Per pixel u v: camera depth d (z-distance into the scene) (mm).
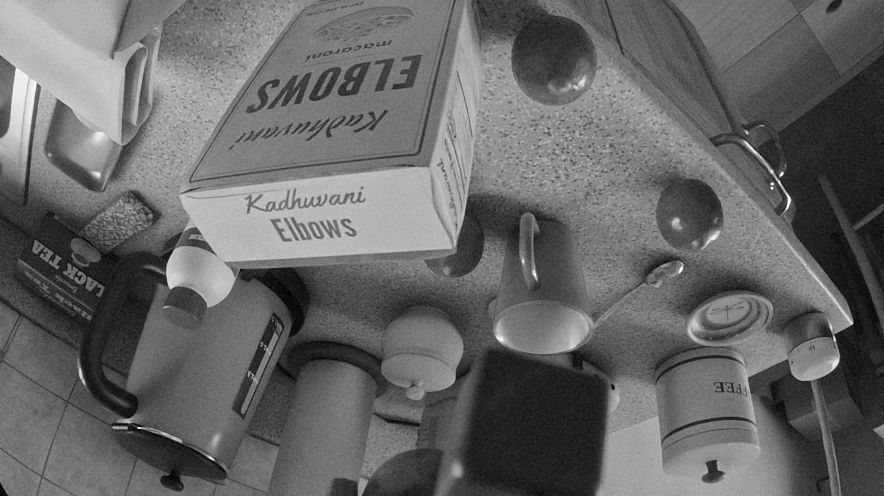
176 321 370
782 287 520
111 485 526
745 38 1238
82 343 400
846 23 1142
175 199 513
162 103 428
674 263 498
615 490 1083
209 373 464
